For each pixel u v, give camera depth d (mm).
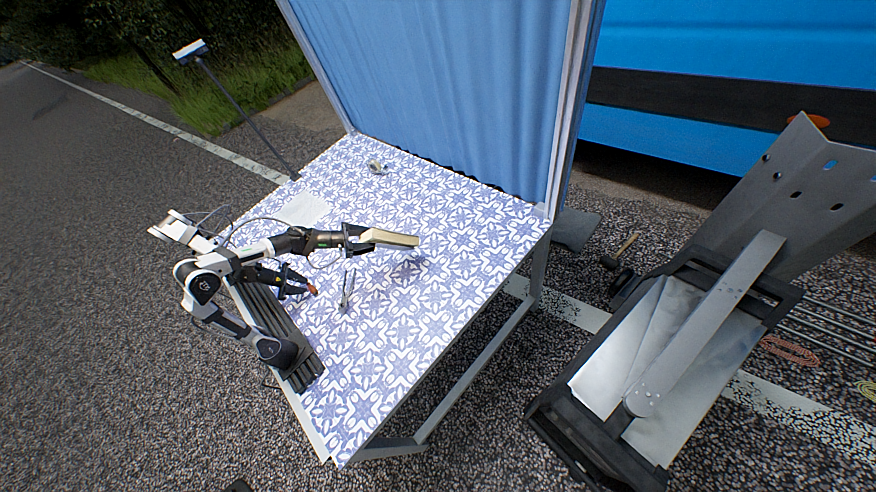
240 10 5204
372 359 868
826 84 944
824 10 850
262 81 4823
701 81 1140
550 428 1049
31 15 9919
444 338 843
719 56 1065
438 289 941
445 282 948
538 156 870
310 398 853
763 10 924
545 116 757
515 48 674
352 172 1462
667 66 1188
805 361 1225
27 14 9852
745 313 727
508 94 772
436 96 1007
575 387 737
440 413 1301
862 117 935
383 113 1341
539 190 971
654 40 1158
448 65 850
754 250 697
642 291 866
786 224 676
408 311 926
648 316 783
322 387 861
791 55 950
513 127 845
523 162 921
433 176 1269
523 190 1014
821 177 580
